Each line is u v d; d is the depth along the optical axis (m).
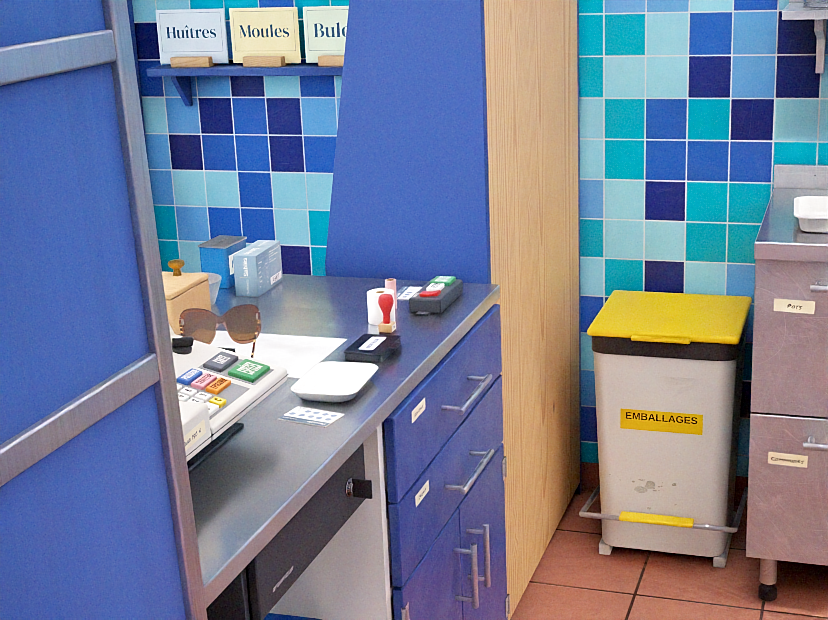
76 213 1.121
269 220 3.849
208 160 3.858
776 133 3.320
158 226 3.975
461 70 2.579
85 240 1.135
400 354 2.250
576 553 3.406
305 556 1.788
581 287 3.601
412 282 2.693
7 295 1.033
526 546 3.142
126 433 1.204
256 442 1.893
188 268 3.983
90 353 1.145
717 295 3.420
